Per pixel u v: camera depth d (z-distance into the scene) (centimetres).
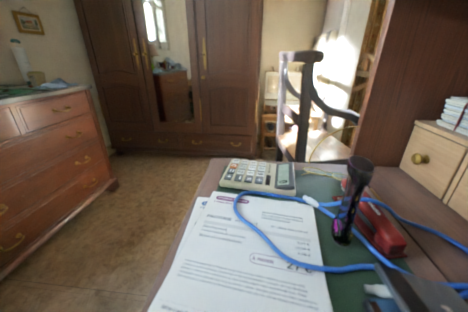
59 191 124.9
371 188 46.8
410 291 19.3
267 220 37.3
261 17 164.5
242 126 200.8
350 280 27.8
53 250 119.8
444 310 19.1
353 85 209.1
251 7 160.3
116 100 204.4
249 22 165.4
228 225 36.3
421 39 44.4
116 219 142.7
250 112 194.5
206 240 33.3
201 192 45.9
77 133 134.9
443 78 47.0
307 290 26.1
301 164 58.0
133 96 200.8
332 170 55.0
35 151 109.8
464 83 46.9
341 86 171.1
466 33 43.2
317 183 49.2
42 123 112.8
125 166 211.8
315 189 47.0
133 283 102.4
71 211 133.7
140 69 189.3
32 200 109.5
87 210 151.0
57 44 168.9
